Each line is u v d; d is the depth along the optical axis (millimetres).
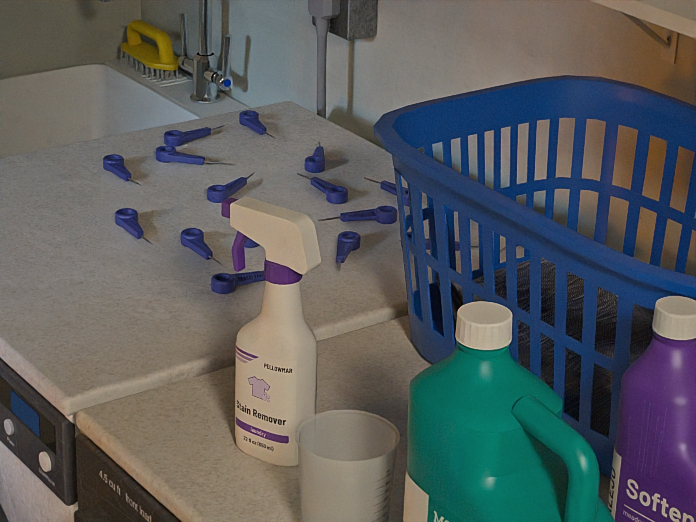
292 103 2756
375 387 1923
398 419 1861
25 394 1954
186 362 1963
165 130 2629
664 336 1495
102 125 3305
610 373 1894
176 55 3265
